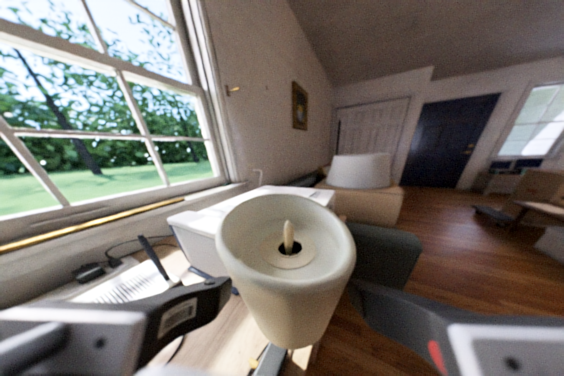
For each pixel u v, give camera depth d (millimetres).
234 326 268
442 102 2560
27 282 347
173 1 572
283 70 1148
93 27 427
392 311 70
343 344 703
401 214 1992
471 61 1955
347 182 878
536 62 2035
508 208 1706
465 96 2417
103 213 474
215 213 458
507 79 2188
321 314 91
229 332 260
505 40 1575
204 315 77
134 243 510
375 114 2508
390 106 2381
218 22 629
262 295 71
